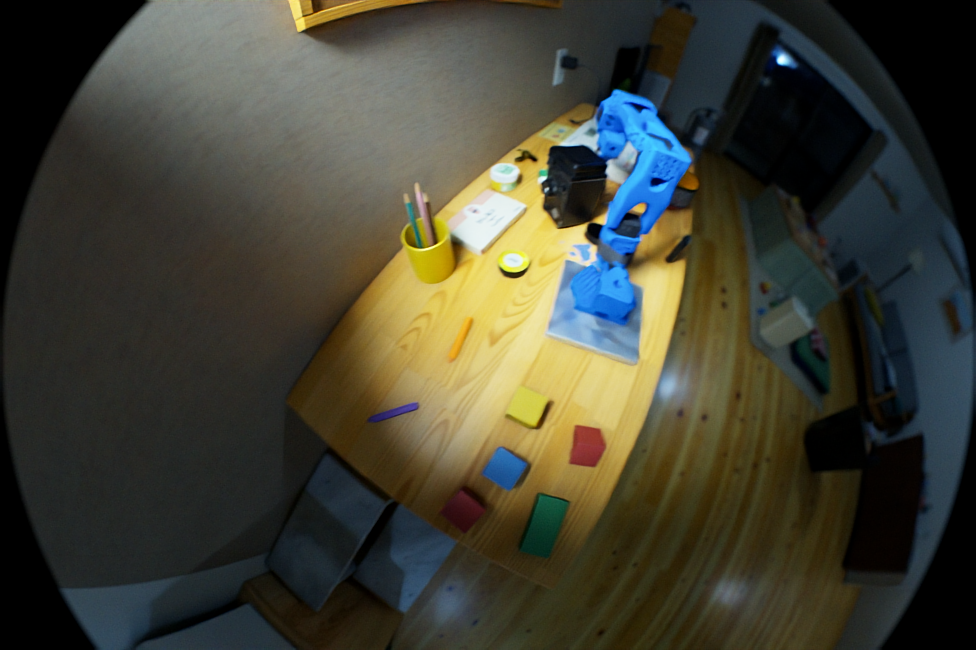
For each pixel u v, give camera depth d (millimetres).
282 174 200
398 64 212
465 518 284
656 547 858
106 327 76
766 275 1397
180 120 66
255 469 348
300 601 440
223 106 94
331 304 384
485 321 415
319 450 529
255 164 164
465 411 368
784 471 906
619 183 548
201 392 214
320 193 260
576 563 859
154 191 82
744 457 966
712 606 690
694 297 1289
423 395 375
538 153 592
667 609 730
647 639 676
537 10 271
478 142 469
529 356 396
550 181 414
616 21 504
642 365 390
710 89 1539
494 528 313
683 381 1118
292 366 362
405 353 397
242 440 304
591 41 505
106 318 74
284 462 423
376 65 191
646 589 786
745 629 562
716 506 895
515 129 550
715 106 1687
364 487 523
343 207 305
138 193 67
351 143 250
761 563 727
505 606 797
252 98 113
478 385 381
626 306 338
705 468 967
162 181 84
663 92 1251
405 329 411
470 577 846
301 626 358
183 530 193
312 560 450
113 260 67
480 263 454
